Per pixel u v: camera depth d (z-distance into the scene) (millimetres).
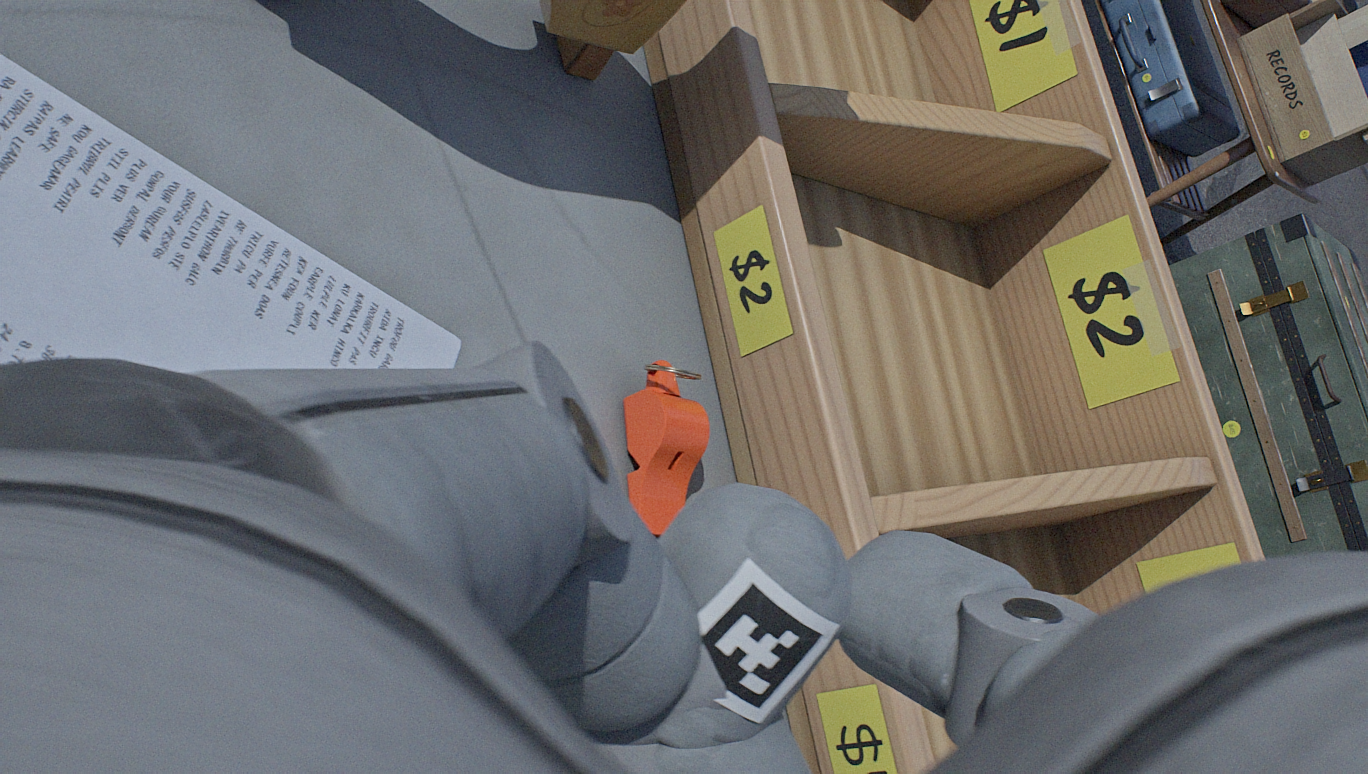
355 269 268
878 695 304
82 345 215
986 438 451
